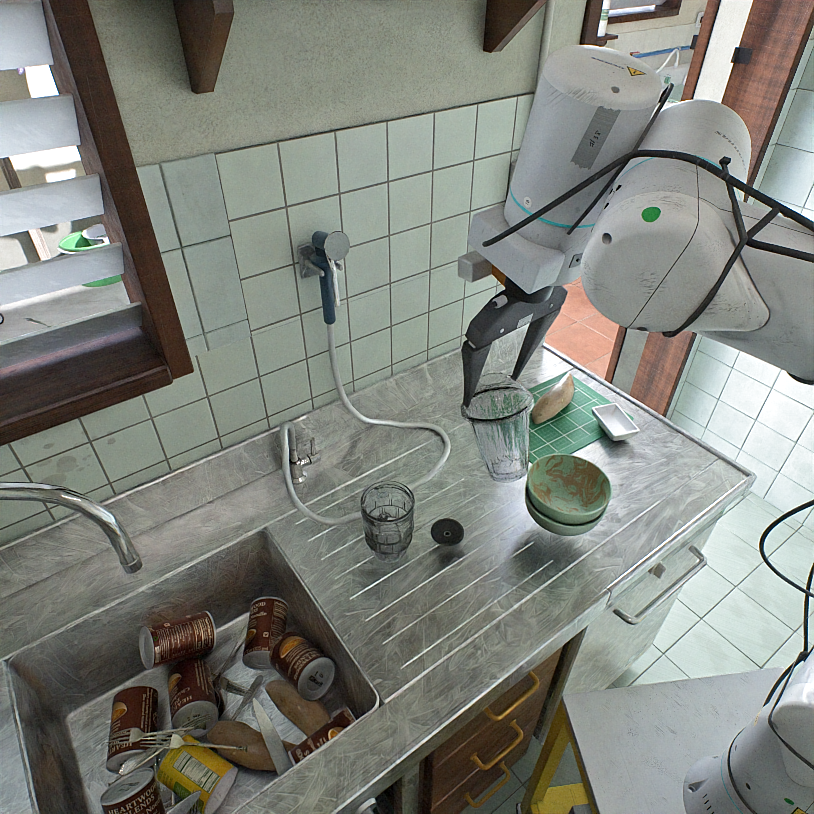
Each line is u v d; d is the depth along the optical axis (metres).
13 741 0.835
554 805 1.326
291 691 1.051
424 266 1.198
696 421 2.423
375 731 0.846
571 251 0.560
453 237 1.204
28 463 0.918
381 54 0.915
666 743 0.986
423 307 1.260
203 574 1.091
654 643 1.852
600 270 0.418
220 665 1.140
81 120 0.761
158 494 1.089
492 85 1.070
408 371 1.329
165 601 1.068
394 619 0.980
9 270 0.806
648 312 0.424
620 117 0.459
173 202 0.842
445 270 1.240
